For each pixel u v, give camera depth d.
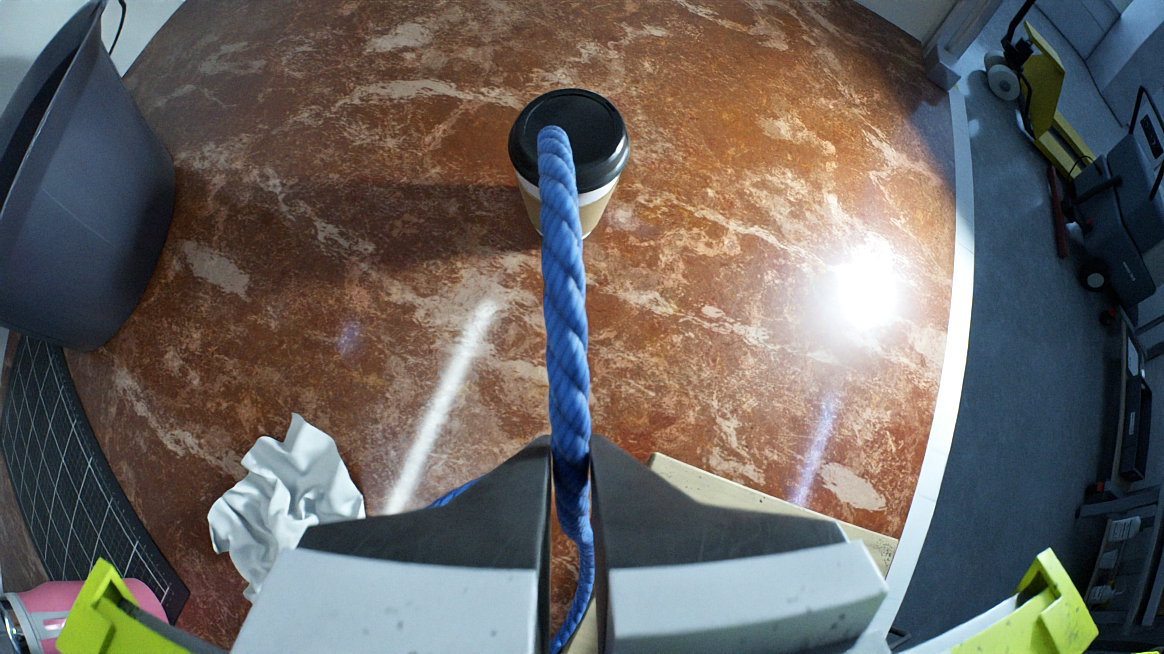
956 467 1.065
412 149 0.373
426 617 0.053
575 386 0.105
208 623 0.264
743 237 0.367
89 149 0.203
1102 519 1.005
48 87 0.196
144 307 0.327
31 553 0.222
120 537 0.268
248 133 0.374
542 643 0.068
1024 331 1.186
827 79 0.420
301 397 0.319
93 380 0.304
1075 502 1.033
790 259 0.364
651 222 0.365
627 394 0.332
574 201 0.112
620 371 0.336
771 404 0.335
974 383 1.130
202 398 0.312
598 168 0.254
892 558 0.307
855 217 0.379
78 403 0.294
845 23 0.452
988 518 1.026
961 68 1.501
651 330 0.344
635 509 0.081
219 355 0.322
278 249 0.346
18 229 0.138
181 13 0.434
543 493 0.088
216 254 0.343
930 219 0.386
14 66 0.140
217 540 0.273
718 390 0.336
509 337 0.338
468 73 0.396
